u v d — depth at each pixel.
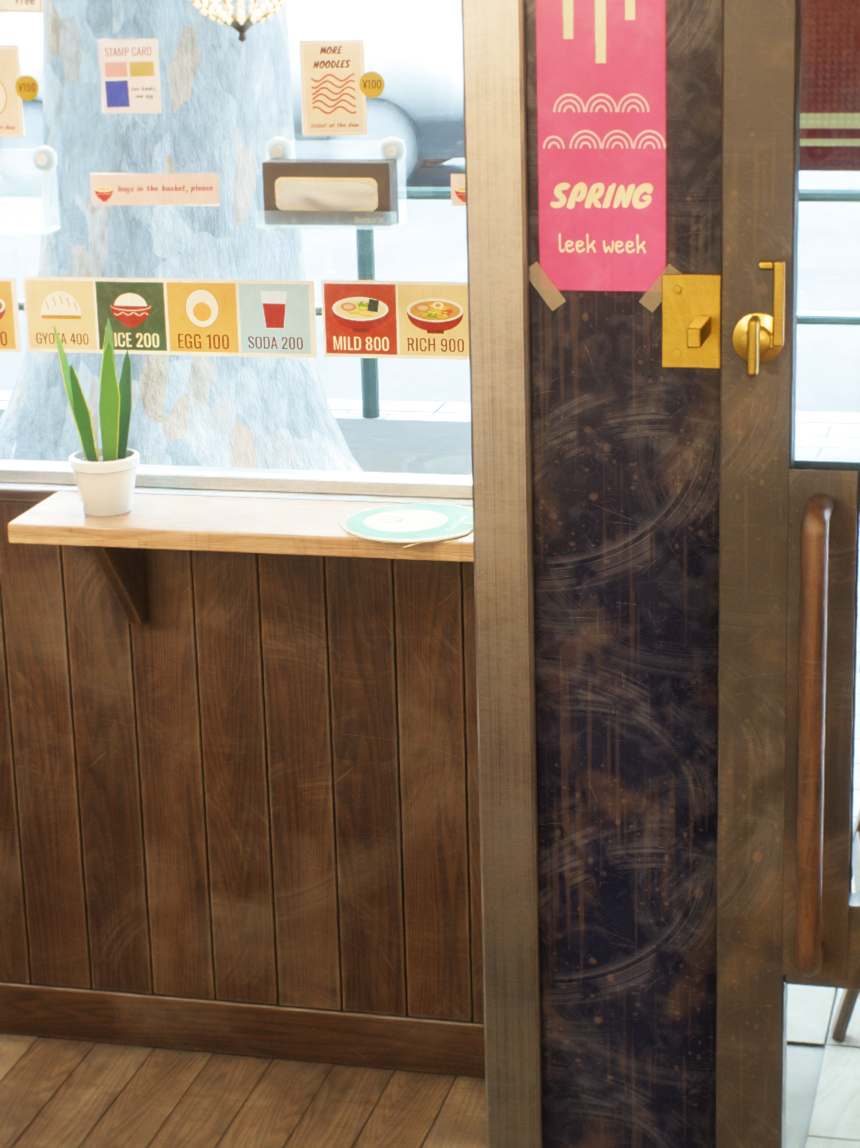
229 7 3.114
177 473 3.776
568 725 2.237
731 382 2.069
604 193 2.096
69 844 3.955
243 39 3.165
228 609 3.775
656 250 2.098
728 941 2.209
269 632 3.769
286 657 3.774
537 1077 2.331
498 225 2.114
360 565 3.703
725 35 1.993
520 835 2.266
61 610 3.844
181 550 3.767
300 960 3.912
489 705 2.238
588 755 2.241
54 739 3.909
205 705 3.829
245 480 3.743
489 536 2.193
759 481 2.087
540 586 2.207
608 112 2.076
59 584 3.832
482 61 2.079
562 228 2.113
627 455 2.155
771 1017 2.219
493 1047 2.332
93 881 3.963
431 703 3.737
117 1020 4.016
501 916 2.293
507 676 2.226
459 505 3.619
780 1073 2.232
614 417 2.148
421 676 3.729
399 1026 3.895
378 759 3.783
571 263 2.119
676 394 2.130
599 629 2.205
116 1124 3.773
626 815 2.248
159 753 3.871
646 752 2.227
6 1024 4.069
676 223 2.089
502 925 2.295
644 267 2.105
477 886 3.802
